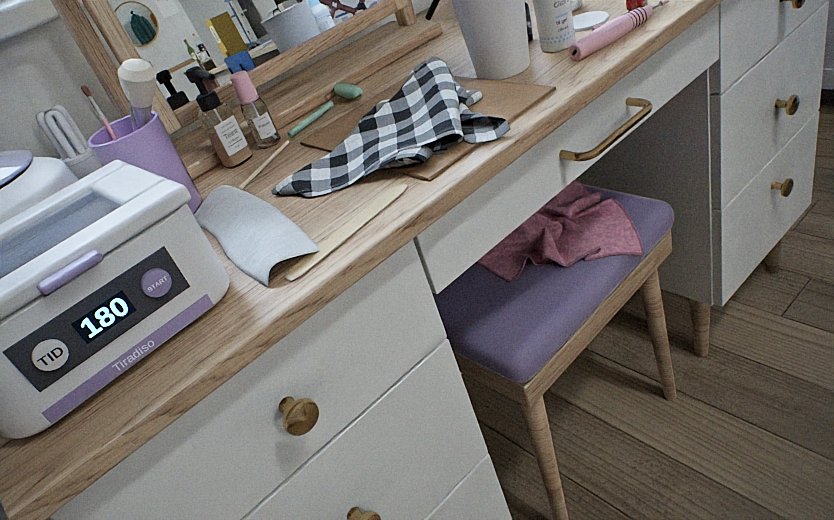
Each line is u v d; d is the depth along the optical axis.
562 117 0.649
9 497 0.416
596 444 1.192
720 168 0.974
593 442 1.197
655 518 1.051
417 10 1.078
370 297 0.579
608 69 0.679
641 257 0.935
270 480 0.565
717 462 1.096
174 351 0.494
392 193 0.591
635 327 1.394
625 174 1.119
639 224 0.943
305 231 0.586
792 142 1.128
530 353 0.810
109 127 0.659
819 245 1.431
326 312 0.551
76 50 0.770
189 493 0.513
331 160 0.675
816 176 1.624
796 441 1.086
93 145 0.621
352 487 0.637
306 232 0.584
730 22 0.861
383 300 0.591
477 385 1.392
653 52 0.722
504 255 0.972
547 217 1.008
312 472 0.595
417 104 0.692
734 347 1.277
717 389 1.211
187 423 0.493
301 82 0.890
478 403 1.351
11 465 0.441
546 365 0.853
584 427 1.229
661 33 0.722
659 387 1.252
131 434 0.441
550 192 0.709
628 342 1.366
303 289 0.511
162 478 0.493
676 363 1.286
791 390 1.165
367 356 0.598
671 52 0.787
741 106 0.956
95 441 0.436
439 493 0.738
